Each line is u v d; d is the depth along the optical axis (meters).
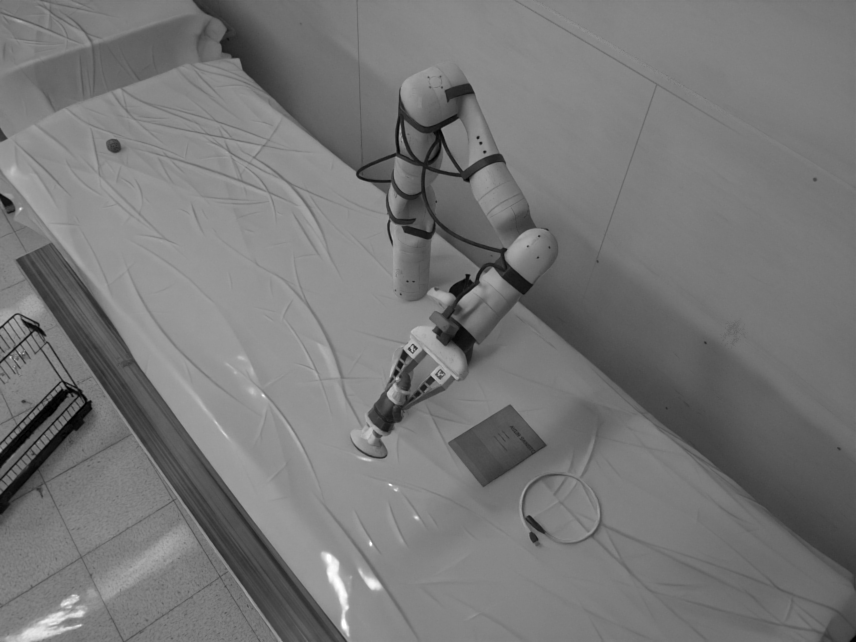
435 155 1.260
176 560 2.026
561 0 1.654
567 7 1.650
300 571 1.300
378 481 1.421
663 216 1.728
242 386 1.550
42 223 1.968
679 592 1.304
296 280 1.760
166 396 1.560
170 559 2.027
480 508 1.394
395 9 2.203
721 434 1.940
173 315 1.669
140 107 2.197
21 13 2.548
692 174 1.595
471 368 1.613
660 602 1.290
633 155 1.711
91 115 2.147
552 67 1.785
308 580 1.288
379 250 1.841
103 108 2.170
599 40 1.622
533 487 1.430
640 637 1.248
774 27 1.280
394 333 1.667
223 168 2.024
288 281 1.756
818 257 1.437
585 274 2.086
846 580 1.324
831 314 1.476
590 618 1.266
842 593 1.300
